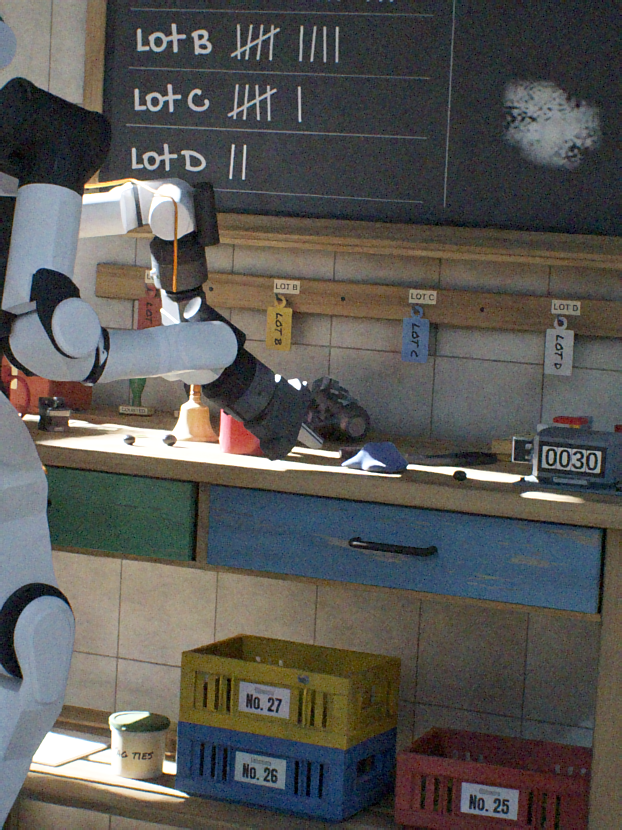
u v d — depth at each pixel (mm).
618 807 3206
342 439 3737
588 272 3785
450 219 3851
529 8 3772
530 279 3826
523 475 3433
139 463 3446
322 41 3925
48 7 4166
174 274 3544
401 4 3862
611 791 3208
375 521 3313
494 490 3231
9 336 3009
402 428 3937
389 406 3944
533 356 3833
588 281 3786
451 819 3445
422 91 3857
